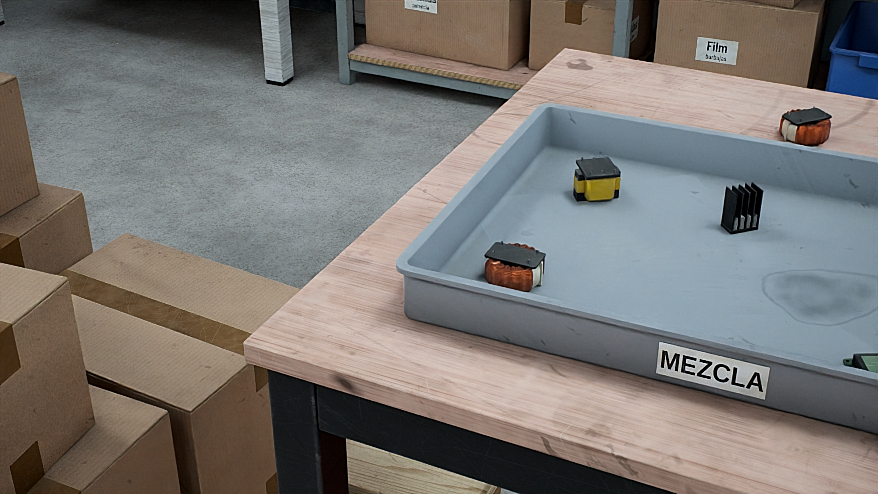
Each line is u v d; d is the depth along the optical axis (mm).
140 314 1673
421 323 853
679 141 1030
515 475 791
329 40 3716
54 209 1854
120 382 1540
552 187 1021
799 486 705
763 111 1163
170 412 1509
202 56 3607
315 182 2897
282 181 2902
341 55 3369
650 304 865
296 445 875
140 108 3280
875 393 729
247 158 3011
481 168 962
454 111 3251
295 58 3588
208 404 1518
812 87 3105
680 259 919
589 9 3082
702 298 871
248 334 1630
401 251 939
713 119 1148
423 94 3351
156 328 1644
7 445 1256
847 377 726
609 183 986
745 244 937
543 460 774
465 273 903
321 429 855
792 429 749
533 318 809
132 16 3913
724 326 840
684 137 1027
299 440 871
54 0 4053
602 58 1284
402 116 3224
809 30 2870
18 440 1272
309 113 3245
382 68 3332
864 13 3106
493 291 806
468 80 3218
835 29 3228
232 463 1602
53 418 1323
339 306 872
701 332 834
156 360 1580
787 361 738
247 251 2618
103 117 3230
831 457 727
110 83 3432
